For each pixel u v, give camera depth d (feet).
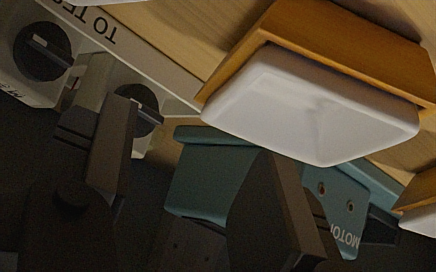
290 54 0.869
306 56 0.871
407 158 1.538
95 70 1.323
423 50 0.993
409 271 4.128
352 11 0.975
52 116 2.092
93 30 1.157
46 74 1.120
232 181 1.546
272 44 0.873
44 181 0.245
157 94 1.402
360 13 0.975
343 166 1.563
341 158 1.123
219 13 1.085
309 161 1.195
